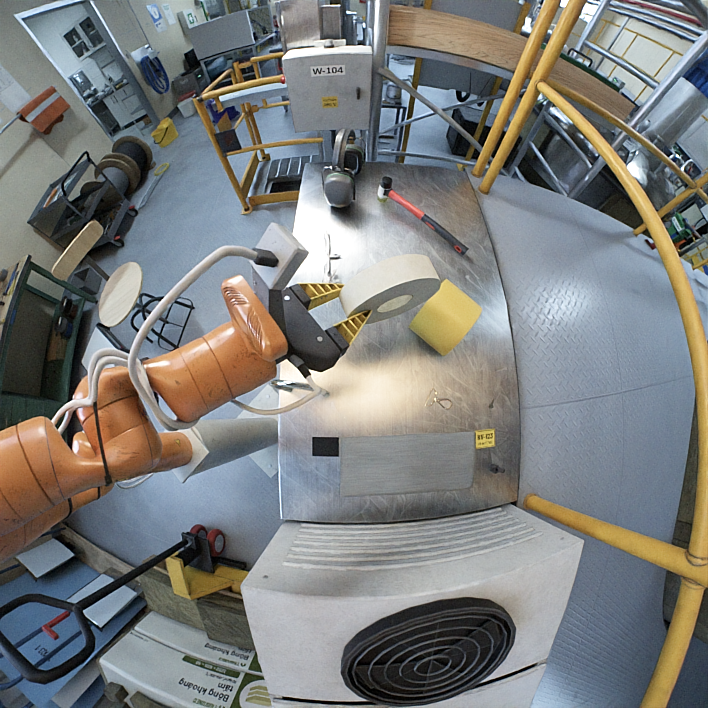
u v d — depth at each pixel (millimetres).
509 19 445
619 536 224
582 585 457
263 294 190
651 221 200
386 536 450
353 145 637
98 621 446
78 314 1297
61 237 1264
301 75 451
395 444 542
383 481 522
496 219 801
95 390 124
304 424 560
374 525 509
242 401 1350
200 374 195
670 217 975
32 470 65
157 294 1512
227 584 877
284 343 198
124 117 2208
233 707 316
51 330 1268
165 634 610
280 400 571
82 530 1021
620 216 1271
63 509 137
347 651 204
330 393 576
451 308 477
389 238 673
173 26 1206
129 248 1633
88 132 1090
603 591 427
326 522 533
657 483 533
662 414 613
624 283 766
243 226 1630
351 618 239
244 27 1430
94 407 124
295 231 679
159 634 589
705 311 776
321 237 673
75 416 1274
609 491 556
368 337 607
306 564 334
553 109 1146
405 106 1197
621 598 393
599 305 730
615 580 433
